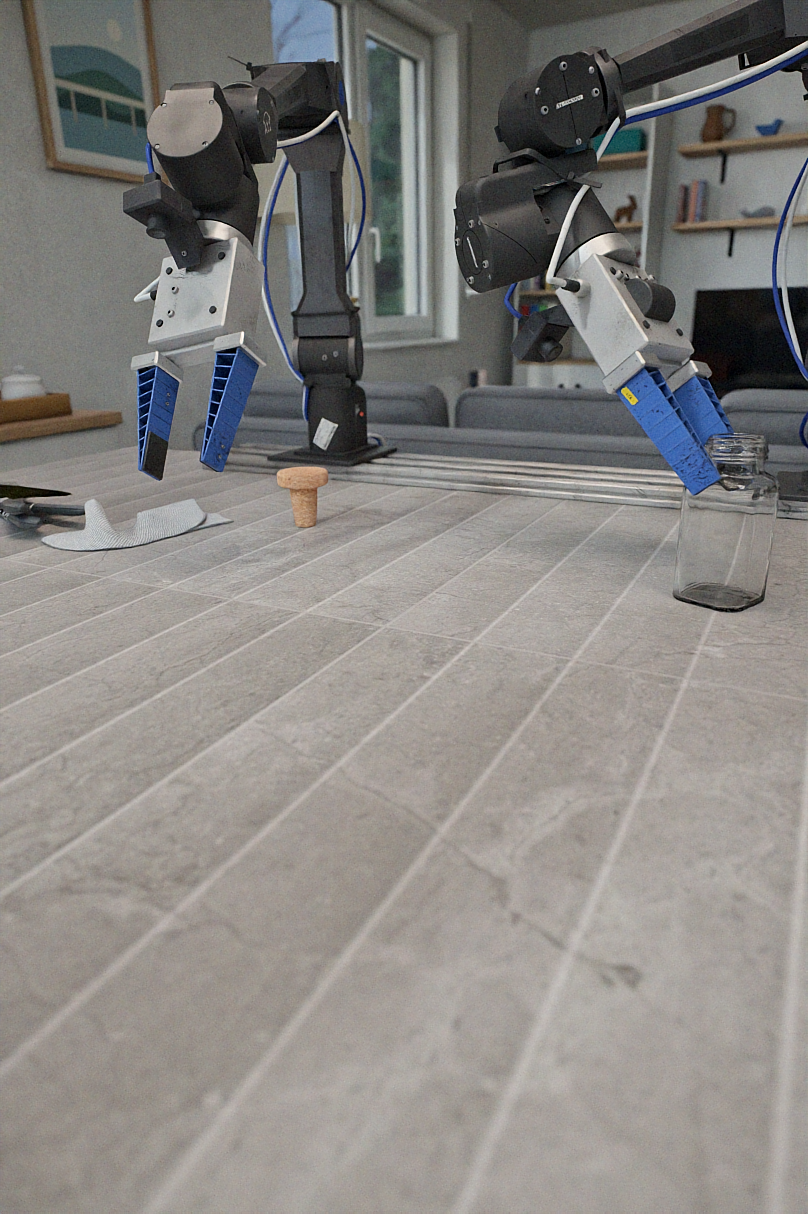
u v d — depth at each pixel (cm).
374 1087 21.6
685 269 427.2
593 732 39.6
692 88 400.4
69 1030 23.5
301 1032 23.3
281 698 43.7
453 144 379.1
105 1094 21.6
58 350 208.3
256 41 253.8
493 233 55.7
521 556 68.3
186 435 252.8
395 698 43.5
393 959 25.9
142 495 95.1
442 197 389.5
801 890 28.6
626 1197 18.8
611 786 35.0
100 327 218.6
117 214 217.9
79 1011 24.2
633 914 27.6
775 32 59.9
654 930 26.9
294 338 100.4
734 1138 20.1
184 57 229.8
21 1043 23.1
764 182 398.0
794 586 59.6
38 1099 21.5
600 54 55.3
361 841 31.7
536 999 24.3
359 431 107.2
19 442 157.0
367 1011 24.0
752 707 41.7
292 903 28.4
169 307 62.1
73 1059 22.6
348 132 91.3
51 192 199.9
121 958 26.1
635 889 28.8
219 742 39.3
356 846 31.4
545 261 58.4
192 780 36.1
